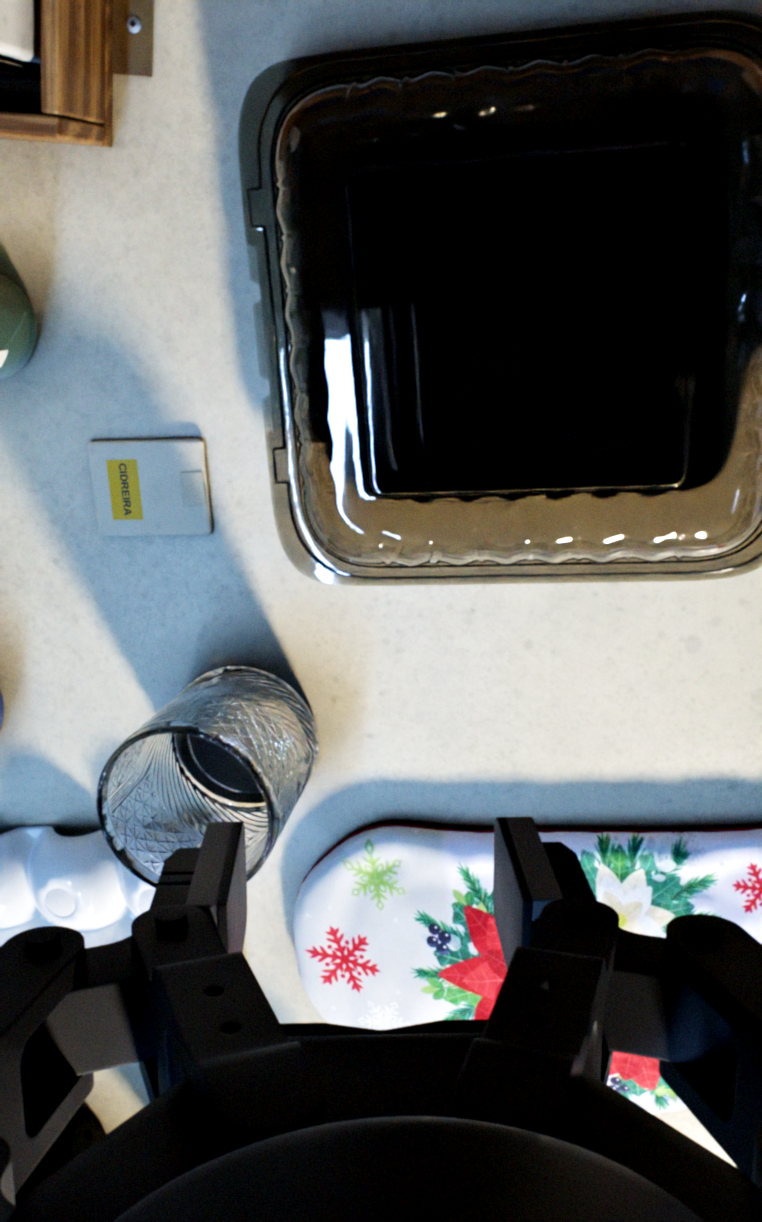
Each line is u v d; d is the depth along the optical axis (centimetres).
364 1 51.7
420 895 61.2
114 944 19.1
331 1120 14.3
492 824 61.6
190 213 55.7
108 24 53.4
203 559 60.5
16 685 64.8
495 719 59.9
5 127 50.7
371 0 51.6
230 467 58.9
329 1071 15.2
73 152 56.0
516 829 22.4
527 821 22.7
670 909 58.4
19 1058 16.3
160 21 53.6
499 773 60.7
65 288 57.9
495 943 60.5
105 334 58.2
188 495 59.1
